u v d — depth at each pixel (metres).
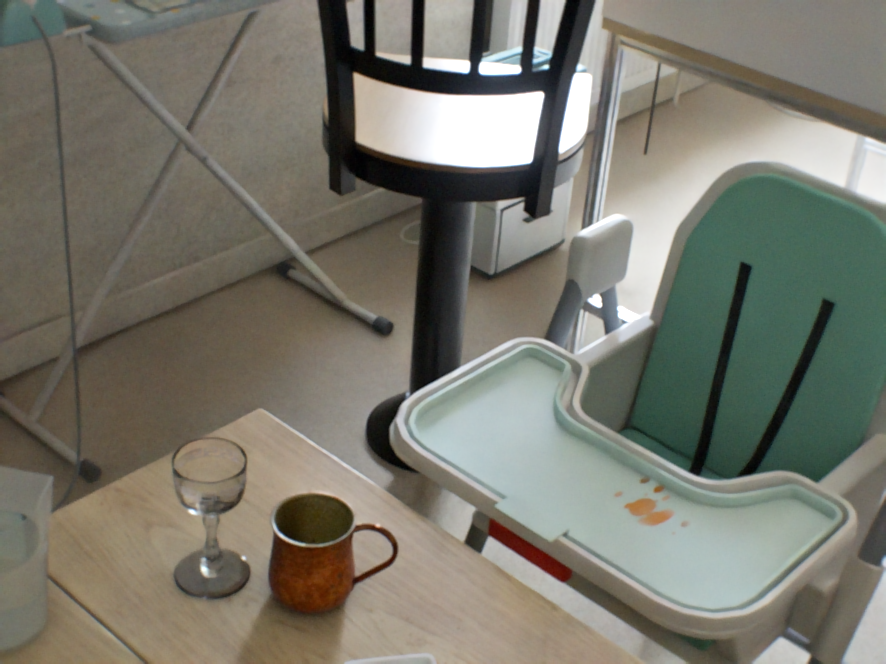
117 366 2.999
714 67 2.520
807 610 1.616
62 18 2.228
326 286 3.180
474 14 2.091
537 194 2.300
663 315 1.865
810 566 1.448
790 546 1.493
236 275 3.329
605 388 1.851
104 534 1.440
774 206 1.733
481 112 2.474
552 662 1.332
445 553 1.454
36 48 2.663
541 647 1.348
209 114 3.068
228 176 2.796
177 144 2.757
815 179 1.712
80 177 2.873
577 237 1.815
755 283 1.766
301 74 3.231
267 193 3.312
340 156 2.305
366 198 3.575
